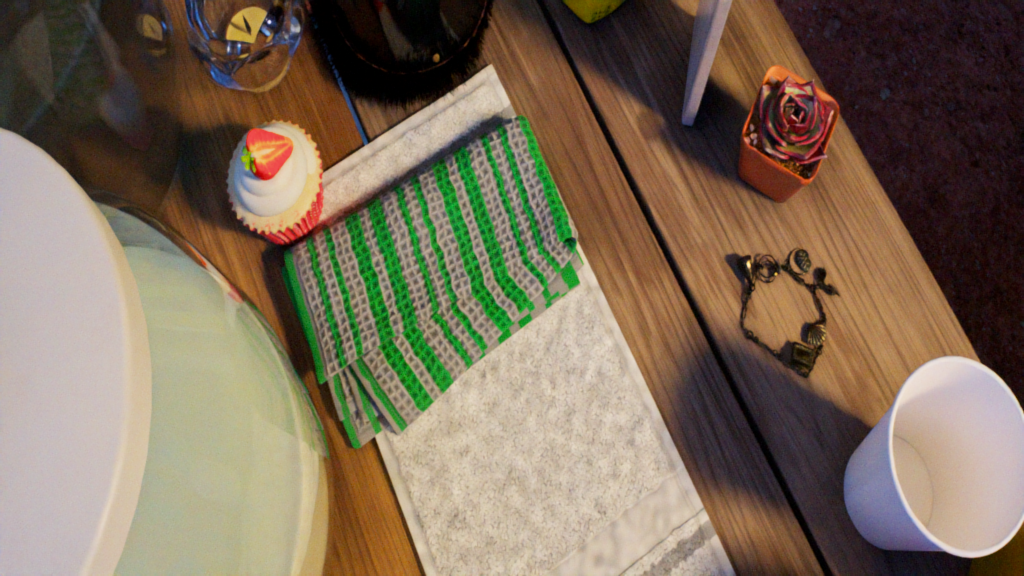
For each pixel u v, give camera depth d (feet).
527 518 1.893
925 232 4.882
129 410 0.936
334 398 1.948
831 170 2.114
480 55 2.209
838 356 1.993
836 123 2.147
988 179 4.971
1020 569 1.604
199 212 2.106
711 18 1.808
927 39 5.208
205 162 2.140
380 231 1.992
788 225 2.078
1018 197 4.940
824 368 1.986
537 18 2.235
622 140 2.142
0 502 0.898
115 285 0.968
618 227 2.082
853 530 1.892
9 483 0.903
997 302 4.774
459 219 2.004
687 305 2.030
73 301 0.960
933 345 1.997
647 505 1.897
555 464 1.922
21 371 0.935
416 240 1.987
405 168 2.115
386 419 1.941
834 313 2.020
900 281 2.038
